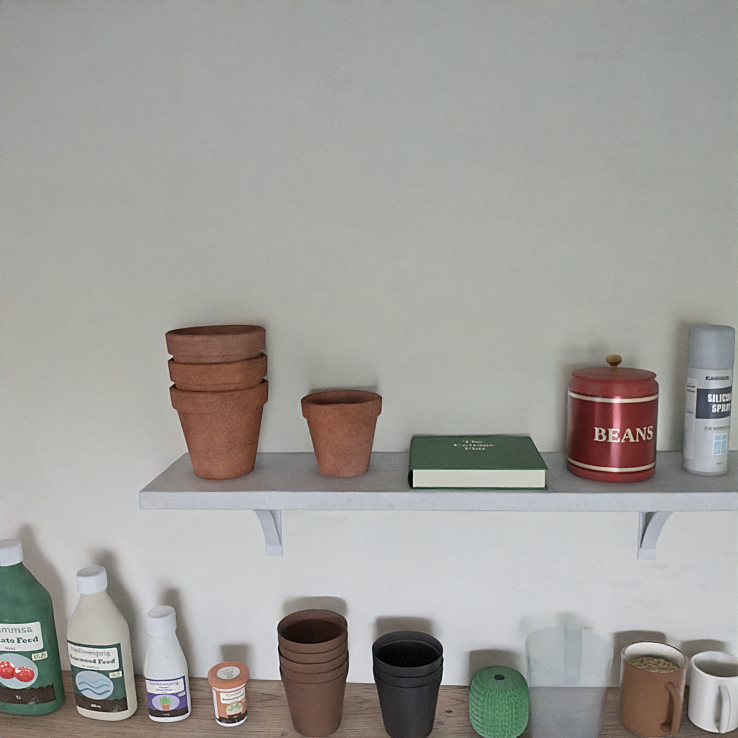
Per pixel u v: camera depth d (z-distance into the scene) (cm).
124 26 93.2
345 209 94.4
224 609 105.7
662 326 92.9
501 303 94.4
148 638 107.8
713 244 90.5
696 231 90.5
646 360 93.8
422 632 96.7
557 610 100.7
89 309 100.1
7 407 103.8
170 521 104.2
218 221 96.3
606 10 87.2
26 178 97.9
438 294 95.0
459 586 101.5
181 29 92.6
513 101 90.1
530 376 95.6
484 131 91.1
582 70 88.7
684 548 97.4
